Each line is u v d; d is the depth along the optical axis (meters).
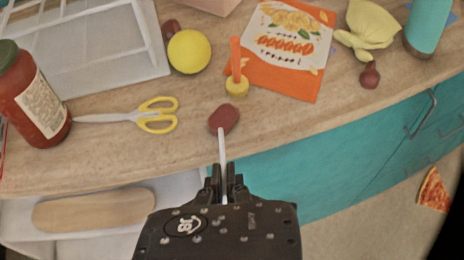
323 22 0.463
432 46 0.311
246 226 0.158
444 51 0.323
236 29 0.523
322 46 0.435
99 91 0.528
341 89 0.379
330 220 0.914
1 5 0.851
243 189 0.215
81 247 1.080
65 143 0.483
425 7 0.289
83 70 0.567
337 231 0.873
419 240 0.656
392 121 0.429
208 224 0.171
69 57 0.603
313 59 0.426
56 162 0.465
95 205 0.800
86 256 1.050
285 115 0.391
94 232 0.756
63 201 0.835
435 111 0.433
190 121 0.439
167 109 0.457
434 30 0.292
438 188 0.722
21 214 0.851
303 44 0.448
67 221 0.791
